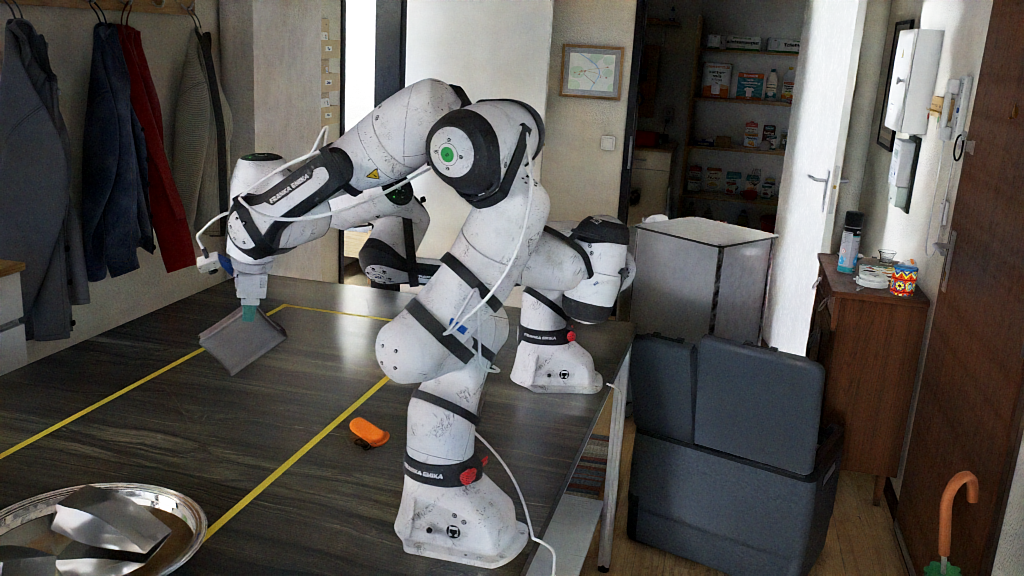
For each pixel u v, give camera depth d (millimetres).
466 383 1437
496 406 2026
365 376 2155
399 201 1683
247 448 1756
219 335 1608
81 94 2781
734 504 2828
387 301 2761
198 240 1537
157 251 3256
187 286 3469
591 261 1750
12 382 1999
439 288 1337
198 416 1884
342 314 2610
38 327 2519
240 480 1632
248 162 1476
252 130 3550
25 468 1629
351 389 2073
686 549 2959
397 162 1327
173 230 2992
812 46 4693
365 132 1326
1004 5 2665
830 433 2997
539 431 1911
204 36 3167
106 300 3011
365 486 1638
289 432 1836
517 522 1529
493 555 1427
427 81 1294
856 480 3605
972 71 3006
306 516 1526
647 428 2916
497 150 1211
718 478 2842
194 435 1797
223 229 3355
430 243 5636
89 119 2737
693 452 2873
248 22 3444
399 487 1641
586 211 5479
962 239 2815
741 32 6991
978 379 2486
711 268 3625
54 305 2529
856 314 3220
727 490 2832
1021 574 2059
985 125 2713
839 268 3483
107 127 2722
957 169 3048
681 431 2842
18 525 1446
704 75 6860
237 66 3499
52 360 2138
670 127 7291
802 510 2717
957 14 3310
